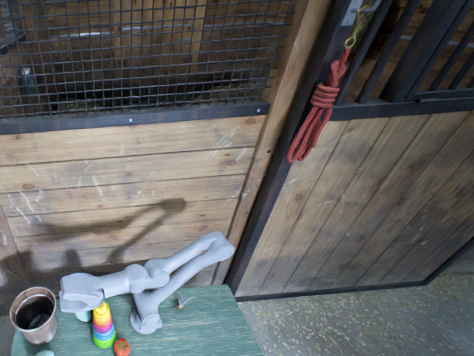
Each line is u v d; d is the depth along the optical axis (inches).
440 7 28.58
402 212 47.03
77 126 36.65
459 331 55.42
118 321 39.70
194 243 32.07
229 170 43.15
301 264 54.51
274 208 44.41
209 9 151.19
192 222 49.84
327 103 31.19
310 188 42.26
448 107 34.93
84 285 30.36
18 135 37.14
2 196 43.32
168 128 38.01
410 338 54.83
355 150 38.43
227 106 36.54
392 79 33.64
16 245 50.51
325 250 52.20
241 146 40.68
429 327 56.36
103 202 45.49
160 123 37.47
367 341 54.79
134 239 51.57
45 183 42.31
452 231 51.15
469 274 65.77
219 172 43.26
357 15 26.51
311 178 41.03
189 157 41.16
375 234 50.24
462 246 54.35
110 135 38.07
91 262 54.95
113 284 31.00
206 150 40.70
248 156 41.76
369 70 100.76
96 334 35.75
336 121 35.42
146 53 167.14
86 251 52.80
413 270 58.63
